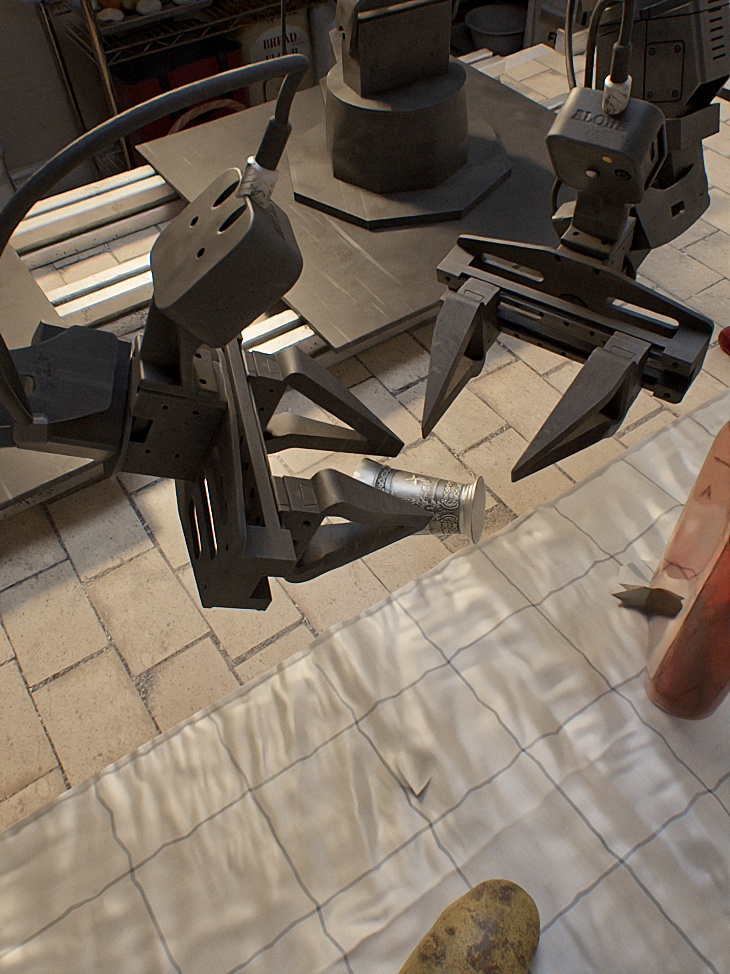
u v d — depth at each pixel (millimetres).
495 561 525
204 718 463
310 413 621
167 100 197
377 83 678
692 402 613
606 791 428
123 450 306
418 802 429
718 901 395
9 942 393
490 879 404
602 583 509
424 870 408
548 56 1007
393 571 524
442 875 406
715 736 446
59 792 441
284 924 393
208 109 1880
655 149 372
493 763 441
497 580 512
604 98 353
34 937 396
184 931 394
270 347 611
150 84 2074
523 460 391
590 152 363
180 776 443
